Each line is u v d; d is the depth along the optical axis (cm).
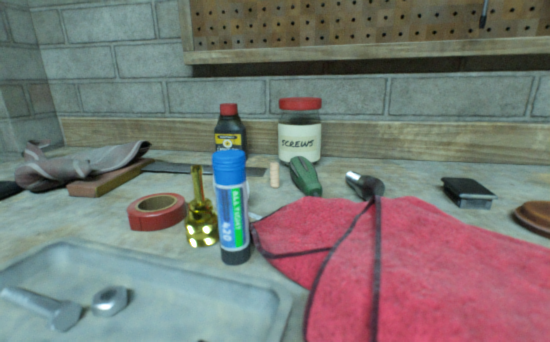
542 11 39.4
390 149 50.0
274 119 54.3
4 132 57.9
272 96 53.9
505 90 45.4
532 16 39.8
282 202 34.1
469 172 43.3
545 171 43.1
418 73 47.3
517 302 13.4
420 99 48.5
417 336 12.2
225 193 20.7
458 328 12.0
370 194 33.0
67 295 19.3
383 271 15.2
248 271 22.0
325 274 16.6
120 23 55.9
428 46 43.3
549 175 41.4
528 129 44.5
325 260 17.7
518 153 45.8
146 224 27.7
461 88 46.6
